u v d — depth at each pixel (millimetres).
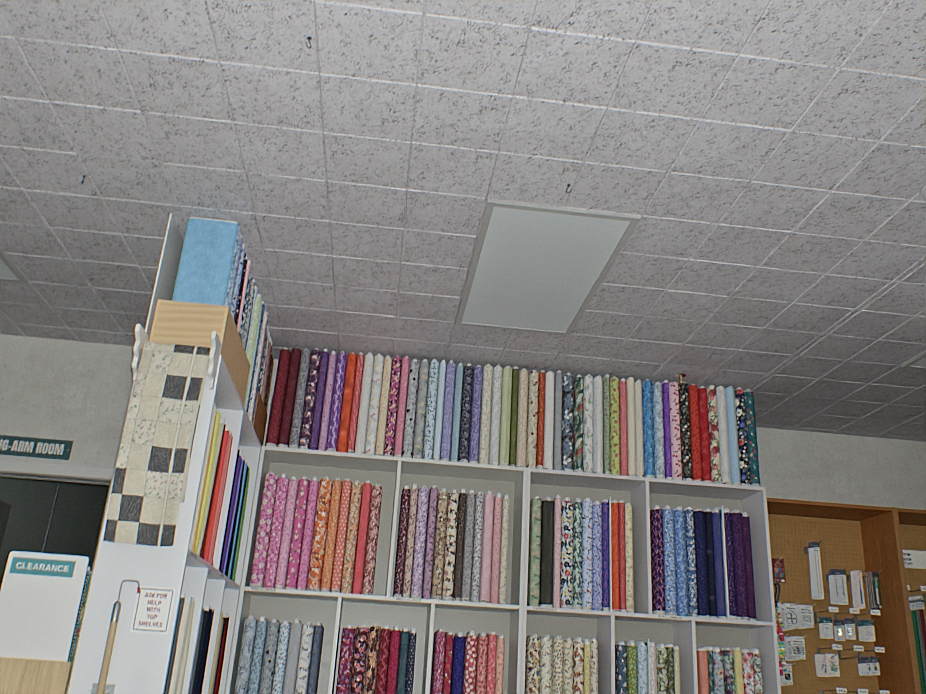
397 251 3586
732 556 4494
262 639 4087
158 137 2905
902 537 5211
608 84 2521
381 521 4641
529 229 3335
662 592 4376
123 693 2718
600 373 4837
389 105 2671
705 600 4387
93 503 7571
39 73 2621
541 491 4805
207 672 3573
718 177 2946
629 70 2458
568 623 4555
